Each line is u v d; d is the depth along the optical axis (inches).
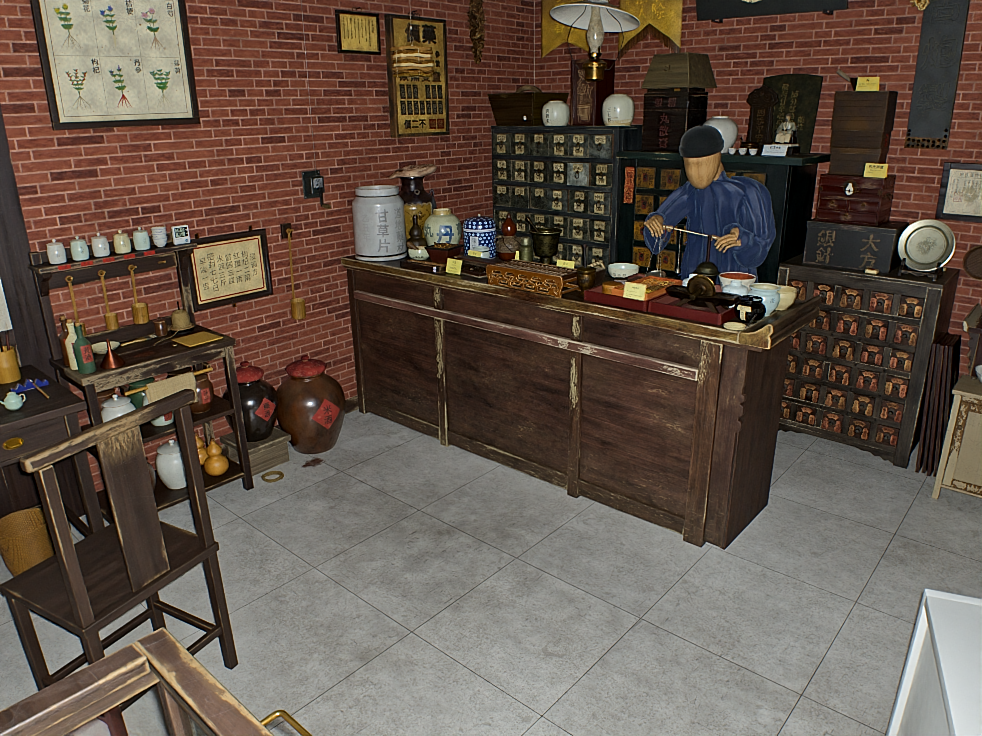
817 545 118.39
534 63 199.45
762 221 125.29
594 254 179.38
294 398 147.56
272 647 97.63
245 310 148.07
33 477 122.65
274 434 149.34
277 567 115.38
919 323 134.02
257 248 146.62
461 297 142.04
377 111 162.39
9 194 110.61
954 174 139.25
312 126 150.42
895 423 141.90
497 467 147.34
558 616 103.16
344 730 83.98
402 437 161.73
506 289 131.21
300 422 148.21
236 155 138.95
